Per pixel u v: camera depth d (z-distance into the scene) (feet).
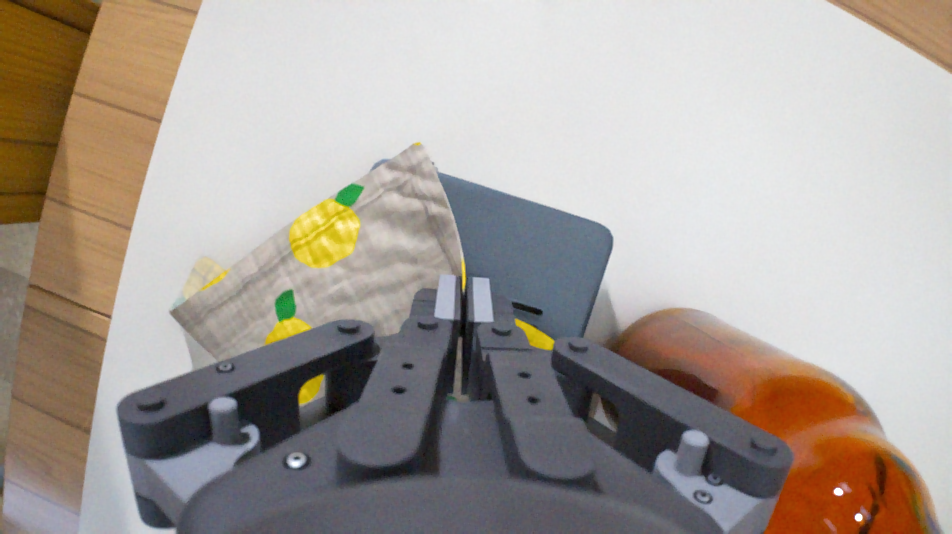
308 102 0.744
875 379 0.834
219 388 0.326
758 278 0.803
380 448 0.255
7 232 3.075
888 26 0.769
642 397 0.373
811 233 0.798
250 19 0.725
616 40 0.751
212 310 0.712
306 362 0.370
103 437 0.792
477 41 0.744
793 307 0.811
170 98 0.734
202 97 0.736
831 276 0.808
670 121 0.768
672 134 0.771
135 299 0.767
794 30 0.758
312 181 0.758
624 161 0.773
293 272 0.679
